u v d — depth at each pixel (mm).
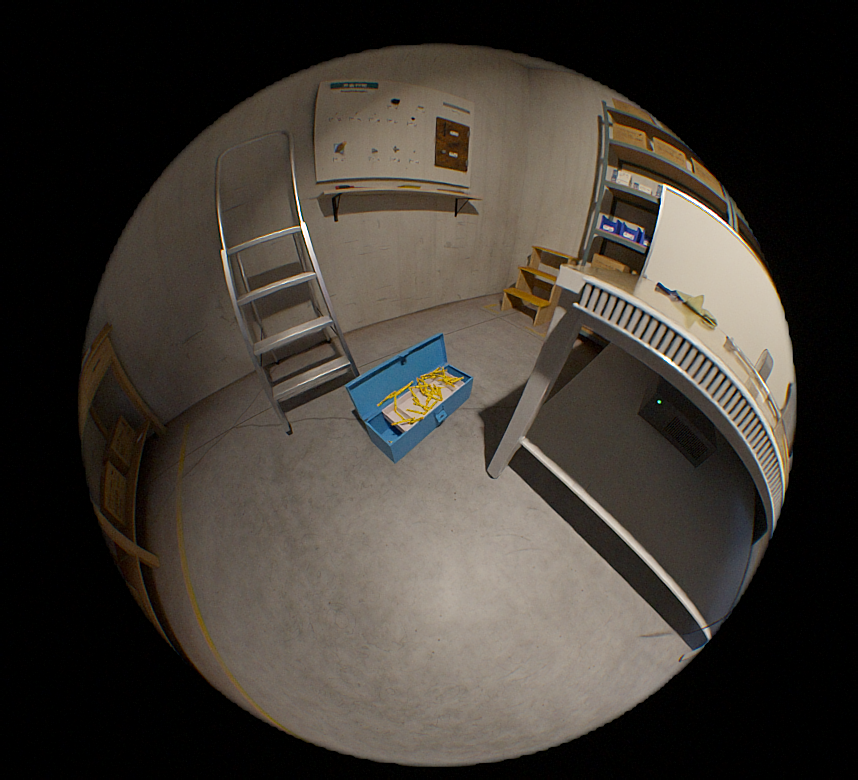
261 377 700
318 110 330
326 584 488
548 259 1709
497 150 1038
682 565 278
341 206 899
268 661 242
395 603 475
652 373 926
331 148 583
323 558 543
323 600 452
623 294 202
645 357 225
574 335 327
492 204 1430
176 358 723
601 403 729
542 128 827
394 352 1316
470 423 945
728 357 144
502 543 605
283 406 977
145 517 374
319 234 942
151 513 413
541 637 385
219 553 458
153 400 669
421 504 695
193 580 332
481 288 2050
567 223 1360
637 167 540
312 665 288
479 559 573
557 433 627
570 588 482
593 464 547
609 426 649
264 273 882
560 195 1235
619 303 202
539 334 1584
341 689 246
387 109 502
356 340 1419
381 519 652
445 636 411
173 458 667
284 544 550
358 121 509
